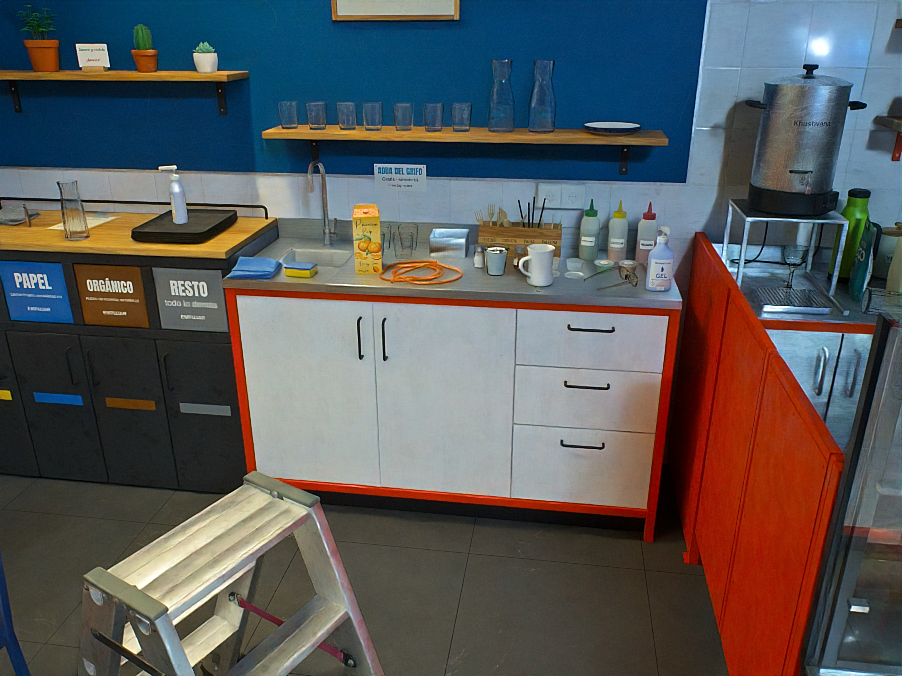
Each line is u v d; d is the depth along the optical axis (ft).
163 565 4.724
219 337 8.874
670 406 10.082
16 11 9.384
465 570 8.391
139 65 8.963
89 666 5.020
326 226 9.450
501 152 9.150
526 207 9.358
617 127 8.587
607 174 9.061
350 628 5.443
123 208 10.181
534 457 8.675
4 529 9.101
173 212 9.052
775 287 8.206
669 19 8.330
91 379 9.221
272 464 9.265
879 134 8.452
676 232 9.199
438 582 8.211
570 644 7.383
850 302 7.756
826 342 7.411
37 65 9.095
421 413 8.678
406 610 7.819
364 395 8.700
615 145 8.921
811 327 7.321
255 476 5.547
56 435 9.785
